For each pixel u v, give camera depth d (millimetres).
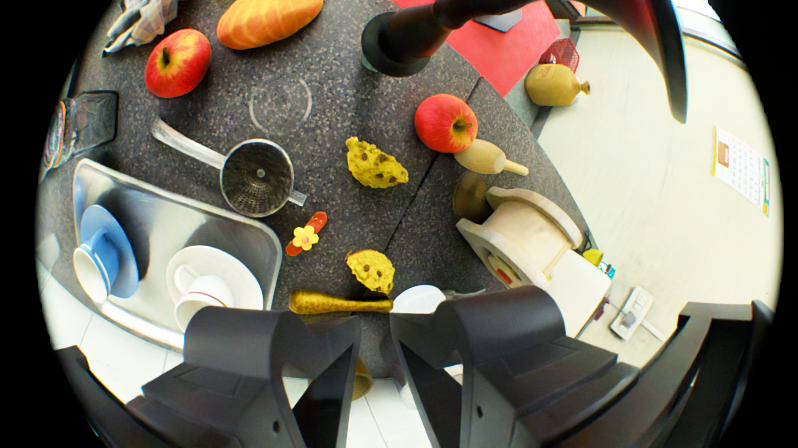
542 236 226
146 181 133
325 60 180
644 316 605
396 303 344
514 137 325
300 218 243
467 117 212
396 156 261
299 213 240
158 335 176
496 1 54
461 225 316
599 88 984
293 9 115
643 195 731
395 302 346
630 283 712
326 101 201
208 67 118
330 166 234
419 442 333
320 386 59
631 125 802
